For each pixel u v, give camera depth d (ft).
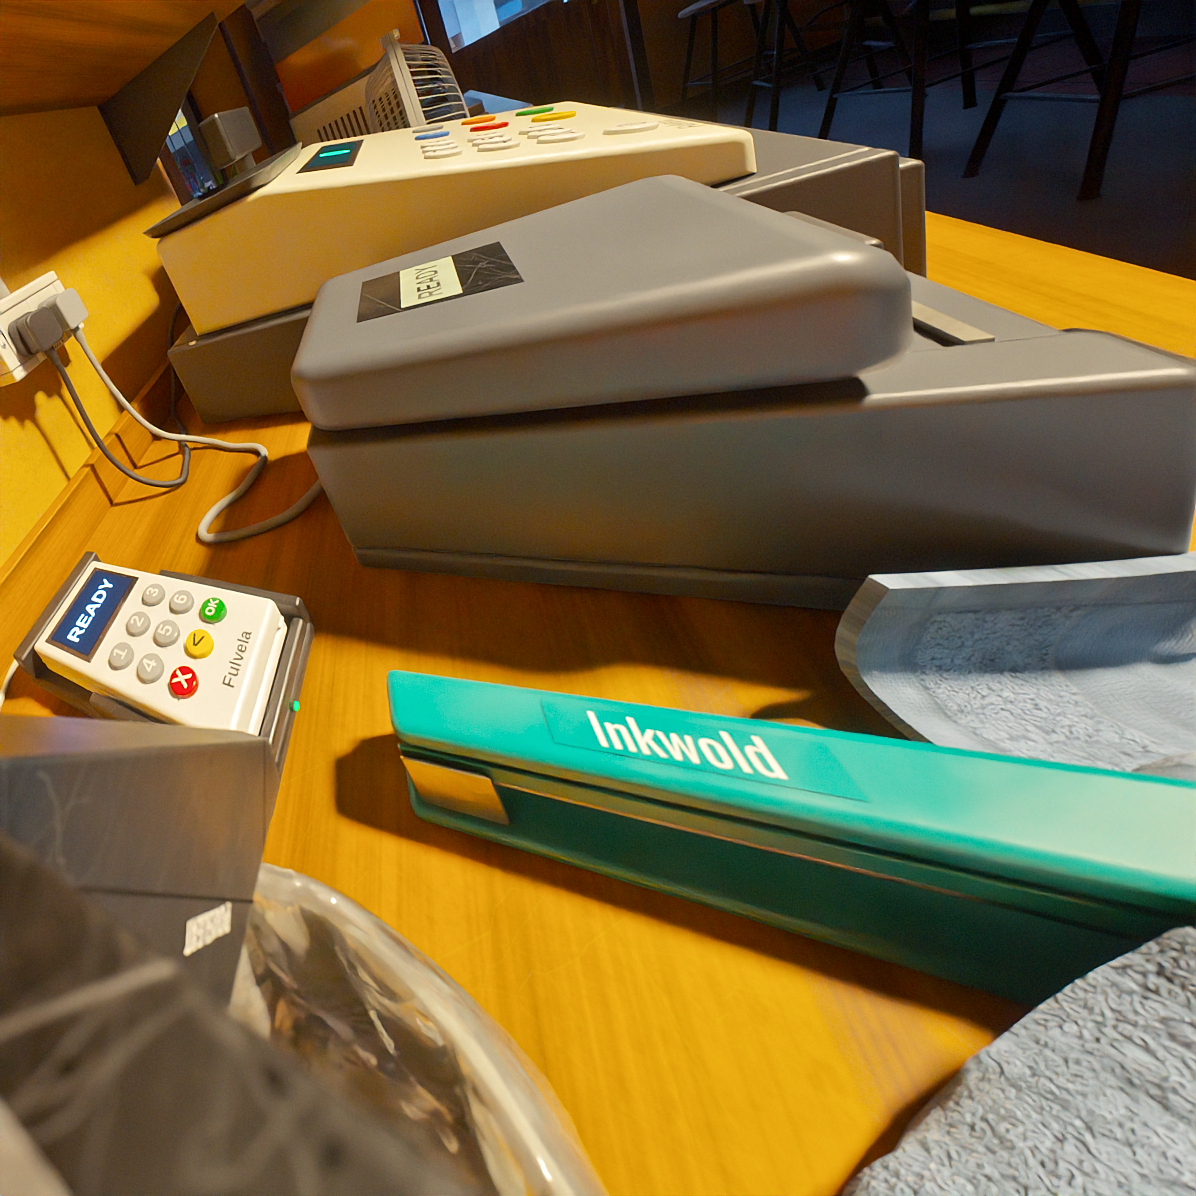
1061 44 5.383
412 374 0.584
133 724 0.253
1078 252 0.689
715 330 0.422
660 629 0.552
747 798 0.345
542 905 0.426
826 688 0.454
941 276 0.760
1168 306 0.581
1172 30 4.663
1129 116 4.097
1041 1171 0.242
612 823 0.433
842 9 7.748
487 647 0.622
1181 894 0.254
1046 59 5.289
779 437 0.435
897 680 0.410
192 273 1.363
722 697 0.482
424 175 0.962
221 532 1.048
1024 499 0.377
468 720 0.461
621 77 9.391
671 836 0.412
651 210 0.573
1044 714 0.377
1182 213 3.212
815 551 0.463
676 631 0.543
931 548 0.419
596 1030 0.364
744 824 0.353
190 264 1.351
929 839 0.300
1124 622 0.366
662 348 0.447
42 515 1.262
